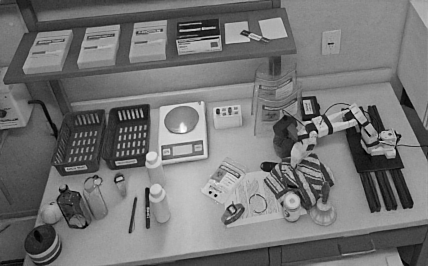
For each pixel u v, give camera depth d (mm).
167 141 1647
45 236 1353
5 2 1506
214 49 1409
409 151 1644
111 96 1800
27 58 1372
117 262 1361
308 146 1415
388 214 1458
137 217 1472
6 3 1508
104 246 1400
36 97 1752
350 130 1688
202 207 1494
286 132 1458
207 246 1392
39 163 1964
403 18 1761
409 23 1733
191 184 1562
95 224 1457
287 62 1815
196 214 1475
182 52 1399
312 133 1402
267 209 1482
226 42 1443
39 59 1368
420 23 1636
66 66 1377
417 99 1727
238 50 1414
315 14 1696
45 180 2031
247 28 1497
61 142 1651
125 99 1789
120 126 1768
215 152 1663
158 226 1446
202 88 1825
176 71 1768
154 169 1483
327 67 1858
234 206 1432
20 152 1911
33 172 1991
